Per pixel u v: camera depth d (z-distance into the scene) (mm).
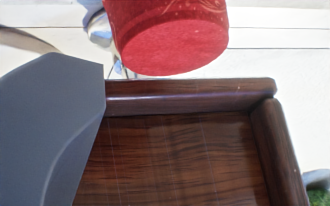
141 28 251
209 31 259
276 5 458
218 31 261
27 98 110
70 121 107
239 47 510
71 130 104
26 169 91
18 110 105
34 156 94
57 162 97
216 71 540
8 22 419
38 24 428
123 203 307
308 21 490
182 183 321
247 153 340
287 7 463
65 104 113
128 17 255
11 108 104
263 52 523
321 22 495
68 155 105
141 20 252
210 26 256
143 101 318
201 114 343
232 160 335
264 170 335
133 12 254
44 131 101
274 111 333
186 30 256
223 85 332
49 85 118
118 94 312
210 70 536
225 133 342
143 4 252
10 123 100
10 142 95
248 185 331
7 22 418
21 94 111
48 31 438
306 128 713
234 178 330
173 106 330
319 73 581
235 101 338
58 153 97
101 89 124
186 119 339
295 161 322
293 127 702
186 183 321
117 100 313
